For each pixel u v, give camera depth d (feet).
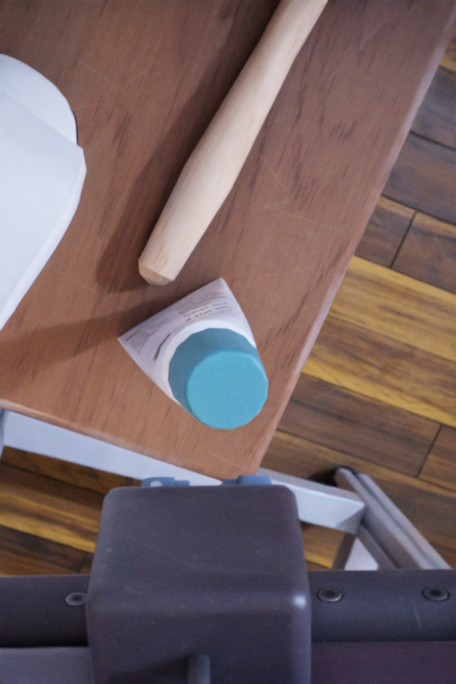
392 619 0.654
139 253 1.460
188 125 1.422
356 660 0.617
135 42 1.384
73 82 1.387
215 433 1.547
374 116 1.452
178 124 1.420
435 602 0.668
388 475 4.765
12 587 0.696
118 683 0.571
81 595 0.684
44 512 4.592
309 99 1.434
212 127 1.388
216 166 1.382
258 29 1.400
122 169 1.426
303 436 4.658
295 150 1.450
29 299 1.457
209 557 0.581
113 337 1.487
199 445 1.549
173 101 1.411
